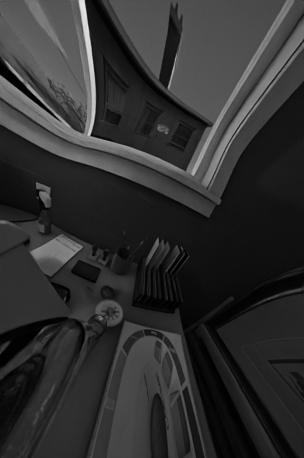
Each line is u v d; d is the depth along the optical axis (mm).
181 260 441
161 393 177
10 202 431
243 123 298
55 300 53
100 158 355
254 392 354
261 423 343
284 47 318
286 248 505
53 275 267
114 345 197
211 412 628
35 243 322
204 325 466
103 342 195
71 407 156
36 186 390
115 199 428
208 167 442
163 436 153
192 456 170
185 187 393
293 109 305
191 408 188
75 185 404
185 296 650
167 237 485
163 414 159
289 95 284
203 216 446
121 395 162
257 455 661
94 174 390
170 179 384
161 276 423
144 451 155
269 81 292
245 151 334
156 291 352
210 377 484
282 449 332
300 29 302
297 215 430
